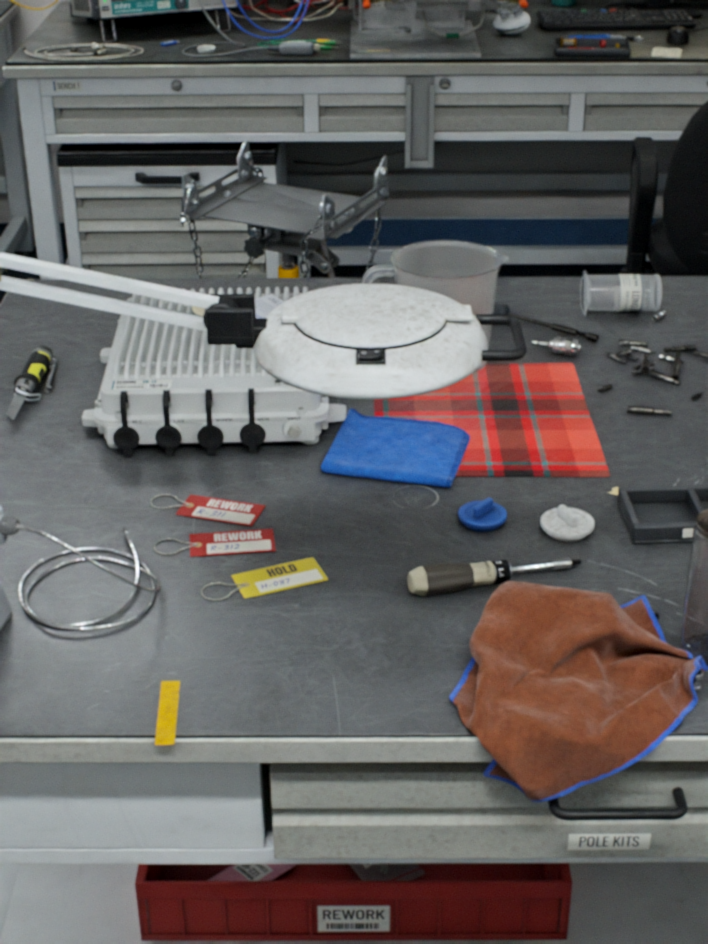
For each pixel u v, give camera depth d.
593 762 1.401
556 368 2.119
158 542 1.707
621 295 2.264
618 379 2.087
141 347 1.955
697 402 2.022
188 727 1.413
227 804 1.488
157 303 2.109
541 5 4.350
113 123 3.855
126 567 1.663
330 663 1.502
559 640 1.457
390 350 1.242
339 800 1.463
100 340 2.219
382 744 1.402
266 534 1.722
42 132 3.865
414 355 1.239
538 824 1.479
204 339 1.977
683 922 2.052
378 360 1.226
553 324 2.227
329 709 1.436
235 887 1.966
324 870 2.132
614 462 1.873
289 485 1.826
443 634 1.546
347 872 2.128
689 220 3.376
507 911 1.992
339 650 1.522
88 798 1.485
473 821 1.480
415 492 1.809
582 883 2.120
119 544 1.707
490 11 4.278
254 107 3.856
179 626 1.561
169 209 3.961
